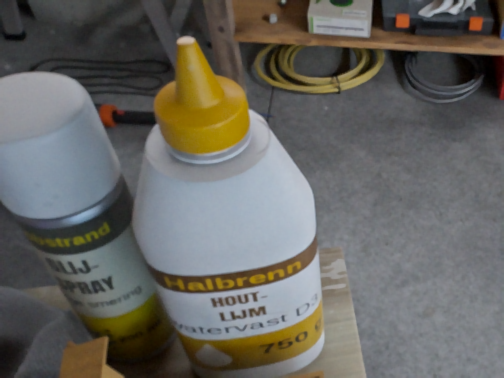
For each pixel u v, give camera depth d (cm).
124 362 37.4
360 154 174.0
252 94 186.3
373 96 193.0
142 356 37.5
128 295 33.2
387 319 137.9
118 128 169.1
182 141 23.5
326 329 40.8
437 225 159.1
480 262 152.5
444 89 195.6
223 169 24.6
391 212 160.3
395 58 208.8
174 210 25.7
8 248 138.4
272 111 182.0
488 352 135.3
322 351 39.6
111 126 167.1
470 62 212.8
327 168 168.5
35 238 28.4
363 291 142.3
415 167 173.1
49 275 134.9
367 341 133.5
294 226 28.4
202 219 26.2
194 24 204.5
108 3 196.1
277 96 187.1
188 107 23.3
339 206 159.4
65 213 27.3
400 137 181.1
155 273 28.7
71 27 198.1
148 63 190.3
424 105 193.1
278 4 179.3
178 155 24.3
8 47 187.2
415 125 185.8
